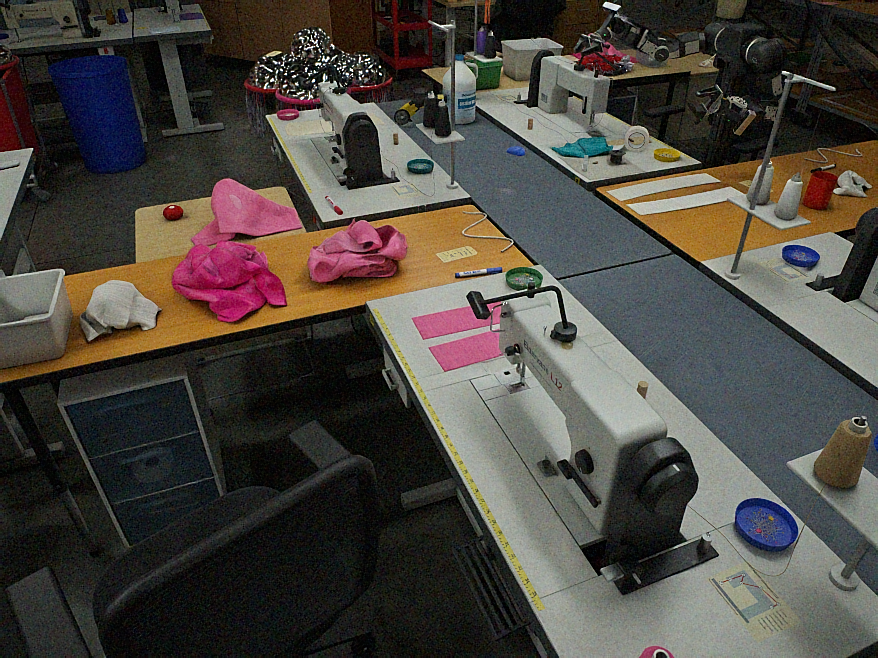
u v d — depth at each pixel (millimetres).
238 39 6378
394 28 5918
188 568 824
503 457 1278
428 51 6719
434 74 3679
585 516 1162
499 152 2679
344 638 1653
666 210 2228
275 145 2923
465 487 1219
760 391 1466
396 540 2012
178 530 1483
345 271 1789
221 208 2101
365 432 2395
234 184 2176
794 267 1878
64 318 1619
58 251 3520
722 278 1834
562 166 2515
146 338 1631
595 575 1064
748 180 2448
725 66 2474
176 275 1707
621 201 2291
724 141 2600
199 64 5898
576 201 2291
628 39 2548
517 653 1720
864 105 4871
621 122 2933
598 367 1136
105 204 4008
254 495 1566
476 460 1272
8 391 1564
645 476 955
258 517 881
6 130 3748
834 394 1457
